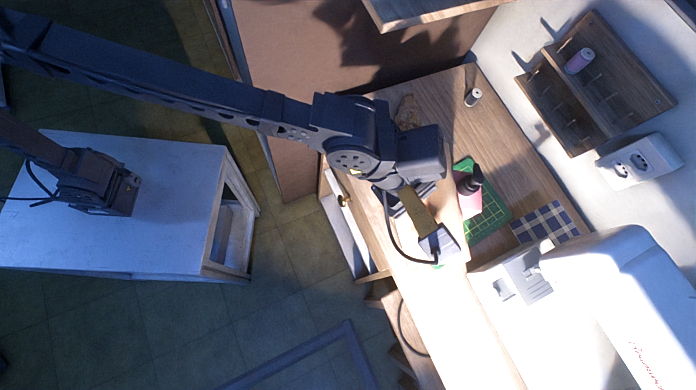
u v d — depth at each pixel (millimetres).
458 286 620
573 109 639
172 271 663
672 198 549
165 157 749
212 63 1602
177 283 1217
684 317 353
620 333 387
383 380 1202
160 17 1656
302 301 1261
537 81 690
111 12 1622
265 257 1300
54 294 1145
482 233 665
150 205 704
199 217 711
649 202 584
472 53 852
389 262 617
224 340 1172
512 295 552
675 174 532
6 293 1125
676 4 459
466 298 614
